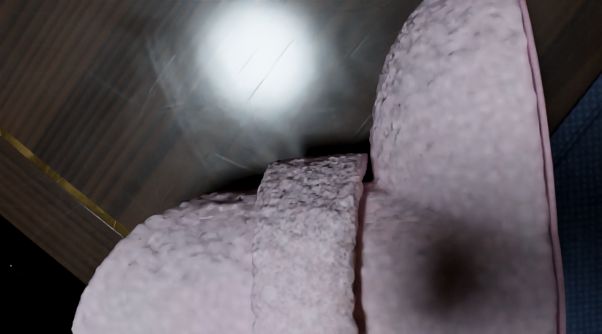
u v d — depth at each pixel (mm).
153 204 206
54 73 200
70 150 205
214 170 202
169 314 144
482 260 132
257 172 201
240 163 201
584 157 189
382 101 158
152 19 194
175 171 203
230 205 157
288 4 190
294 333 126
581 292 197
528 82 135
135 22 195
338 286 127
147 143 202
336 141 197
